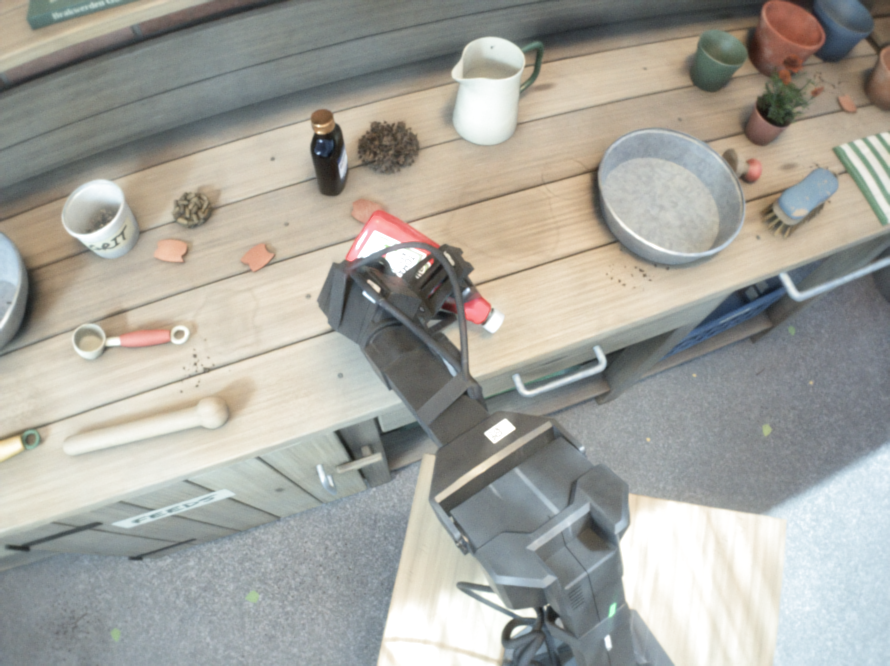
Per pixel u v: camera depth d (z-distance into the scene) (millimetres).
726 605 664
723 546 690
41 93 751
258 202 873
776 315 1617
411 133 895
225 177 888
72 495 706
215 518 1126
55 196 868
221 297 815
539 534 333
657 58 1022
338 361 788
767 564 682
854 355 1765
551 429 404
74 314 797
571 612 337
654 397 1690
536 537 332
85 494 708
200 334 794
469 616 654
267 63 877
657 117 967
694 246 873
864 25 1002
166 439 740
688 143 892
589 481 350
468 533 353
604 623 365
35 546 936
